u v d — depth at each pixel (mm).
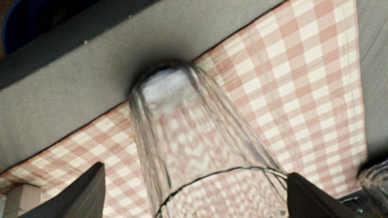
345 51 218
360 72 236
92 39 191
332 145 290
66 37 210
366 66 233
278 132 269
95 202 93
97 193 96
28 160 251
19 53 233
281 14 193
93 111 228
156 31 192
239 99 237
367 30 211
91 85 213
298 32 203
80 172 271
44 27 896
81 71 204
